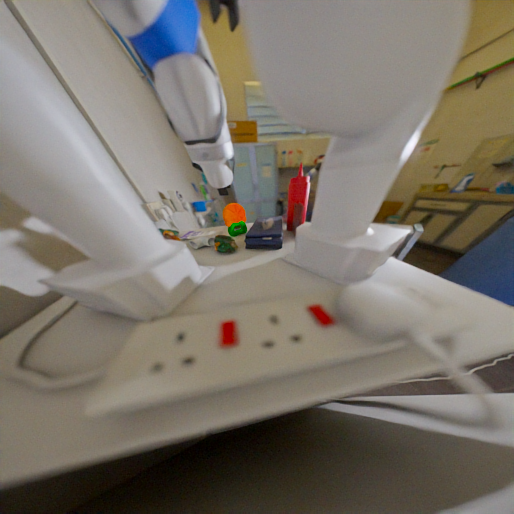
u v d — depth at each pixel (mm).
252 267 259
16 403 108
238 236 425
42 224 250
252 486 142
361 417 291
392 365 111
